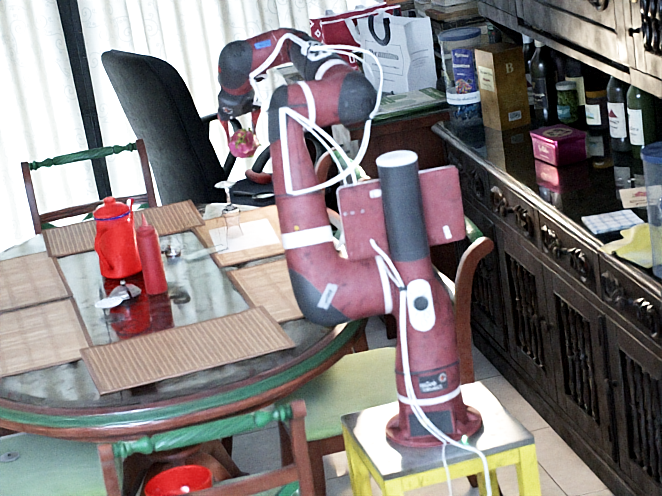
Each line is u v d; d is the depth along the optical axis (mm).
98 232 4355
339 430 4063
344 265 3519
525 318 4927
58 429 3610
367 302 3510
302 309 3533
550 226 4488
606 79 5083
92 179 6569
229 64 3854
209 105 6554
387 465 3450
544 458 4749
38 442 4192
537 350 4895
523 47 5236
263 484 3355
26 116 6426
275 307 4017
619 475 4359
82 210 5484
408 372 3498
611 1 4139
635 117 4638
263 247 4476
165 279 4255
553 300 4601
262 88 6685
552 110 5186
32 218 5424
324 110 3522
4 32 6357
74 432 3597
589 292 4286
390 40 5864
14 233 6540
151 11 6396
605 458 4444
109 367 3799
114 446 3205
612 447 4340
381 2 6293
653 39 3901
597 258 4167
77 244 4752
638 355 4028
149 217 4906
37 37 6389
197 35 6467
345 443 3735
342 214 3448
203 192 5793
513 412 5073
